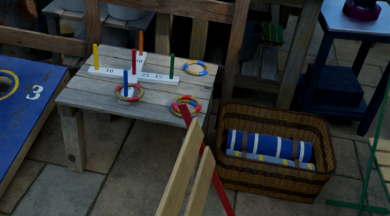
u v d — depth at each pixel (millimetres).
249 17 2705
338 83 2160
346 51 3002
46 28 2458
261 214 1732
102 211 1676
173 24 2335
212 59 2243
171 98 1642
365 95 2546
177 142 2048
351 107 2166
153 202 1733
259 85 2178
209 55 2276
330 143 1775
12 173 1684
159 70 1804
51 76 1977
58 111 2125
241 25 1758
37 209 1660
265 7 2873
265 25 2606
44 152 1919
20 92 1903
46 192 1731
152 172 1870
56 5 2199
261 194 1802
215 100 2368
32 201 1689
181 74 1793
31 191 1730
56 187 1757
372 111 2100
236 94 2435
